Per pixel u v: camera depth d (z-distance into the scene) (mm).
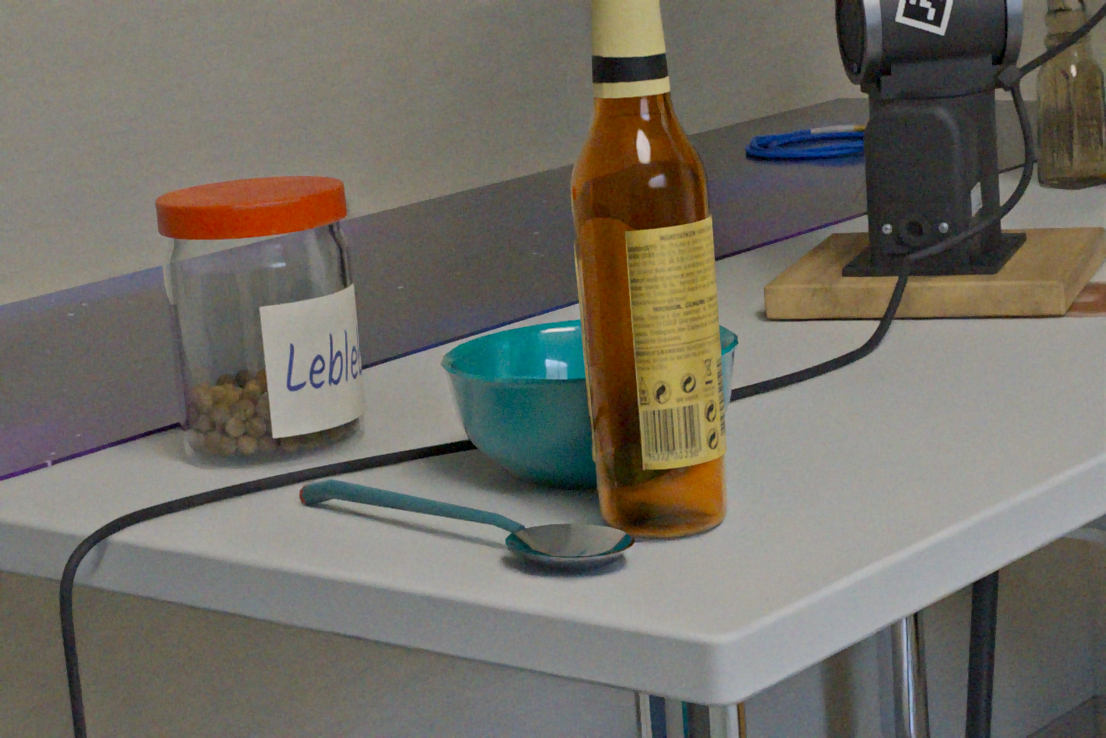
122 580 1066
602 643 910
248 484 1107
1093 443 1083
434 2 1898
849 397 1194
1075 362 1226
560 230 1686
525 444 1053
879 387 1209
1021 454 1075
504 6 1955
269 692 1824
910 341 1298
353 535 1036
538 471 1066
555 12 1999
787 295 1362
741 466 1092
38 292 1647
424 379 1301
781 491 1049
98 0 1666
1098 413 1130
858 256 1401
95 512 1101
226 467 1159
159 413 1263
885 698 2239
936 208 1347
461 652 954
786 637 905
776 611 903
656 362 975
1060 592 2646
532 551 983
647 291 970
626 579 951
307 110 1810
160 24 1706
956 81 1370
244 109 1766
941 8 1354
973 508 1004
